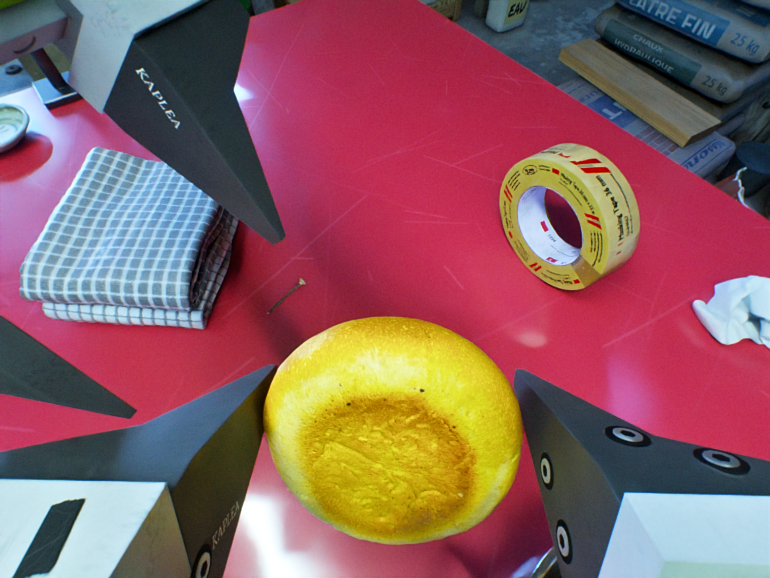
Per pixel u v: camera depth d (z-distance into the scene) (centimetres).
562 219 48.1
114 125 56.3
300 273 43.9
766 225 47.8
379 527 12.2
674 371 38.5
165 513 6.9
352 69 63.6
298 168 52.2
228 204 13.3
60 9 10.2
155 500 6.6
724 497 6.7
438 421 10.1
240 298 42.3
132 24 9.8
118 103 11.9
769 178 150.5
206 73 11.3
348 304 42.0
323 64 64.2
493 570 30.4
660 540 6.0
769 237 46.9
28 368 8.4
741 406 36.8
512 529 31.8
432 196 49.9
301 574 30.2
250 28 69.6
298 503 32.6
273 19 71.2
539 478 10.6
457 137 55.5
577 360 39.0
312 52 65.9
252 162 12.5
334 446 11.2
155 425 8.9
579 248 41.7
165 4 10.4
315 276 43.7
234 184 12.4
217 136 11.6
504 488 11.4
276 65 64.0
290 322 40.9
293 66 63.9
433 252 45.5
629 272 44.3
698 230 47.4
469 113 58.2
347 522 12.2
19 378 8.3
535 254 42.3
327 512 12.1
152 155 53.2
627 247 35.1
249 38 68.0
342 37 68.3
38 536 6.0
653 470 7.5
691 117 121.9
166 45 10.5
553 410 9.9
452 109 58.6
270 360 38.8
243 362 38.7
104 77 11.4
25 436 35.1
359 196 49.8
